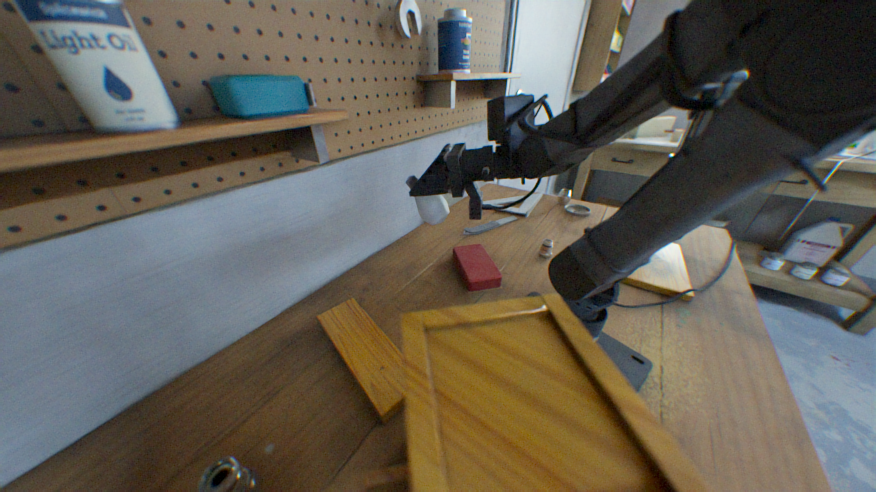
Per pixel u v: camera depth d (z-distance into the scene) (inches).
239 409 12.88
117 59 7.78
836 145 6.22
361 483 10.42
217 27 11.27
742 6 6.13
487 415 5.76
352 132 18.04
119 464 11.11
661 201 9.07
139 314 12.67
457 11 19.34
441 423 5.64
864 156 48.49
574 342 7.01
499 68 33.42
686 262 22.05
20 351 10.20
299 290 19.42
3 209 8.54
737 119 6.91
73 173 9.42
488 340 7.40
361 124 18.43
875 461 38.52
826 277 59.19
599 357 6.62
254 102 10.60
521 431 5.49
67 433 11.89
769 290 68.85
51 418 11.37
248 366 14.83
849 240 65.82
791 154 6.28
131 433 12.09
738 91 6.86
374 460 11.04
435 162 18.09
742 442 11.29
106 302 11.67
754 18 6.01
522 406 5.90
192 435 11.97
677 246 22.98
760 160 6.73
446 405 5.95
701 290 19.01
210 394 13.54
